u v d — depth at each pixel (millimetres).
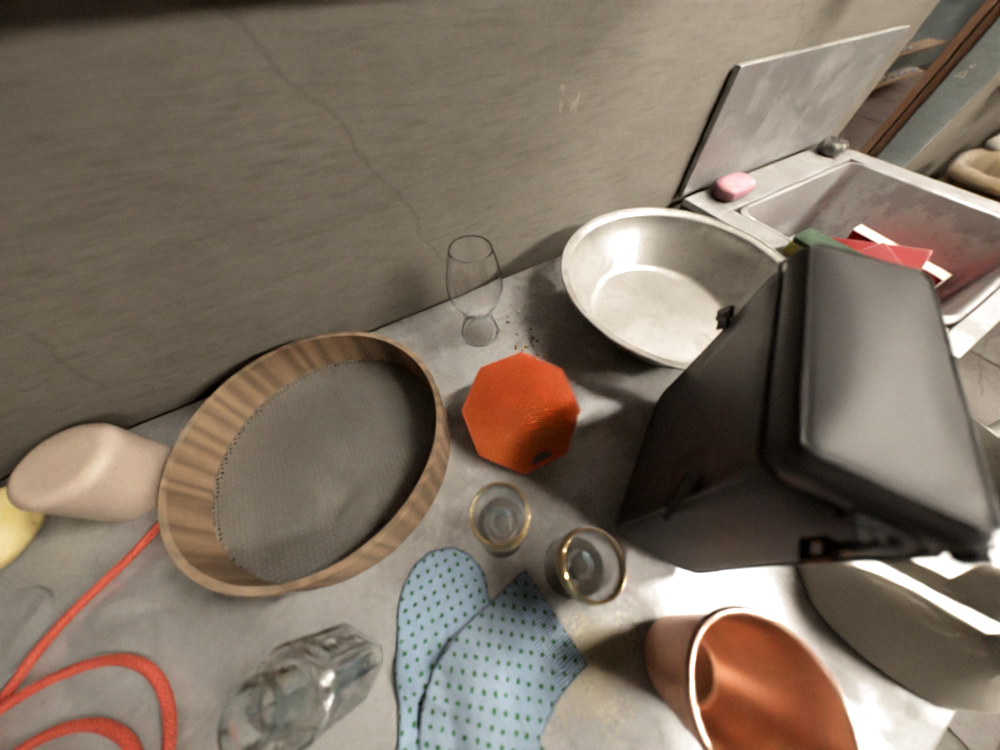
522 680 252
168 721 237
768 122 608
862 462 115
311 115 280
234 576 268
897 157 1373
